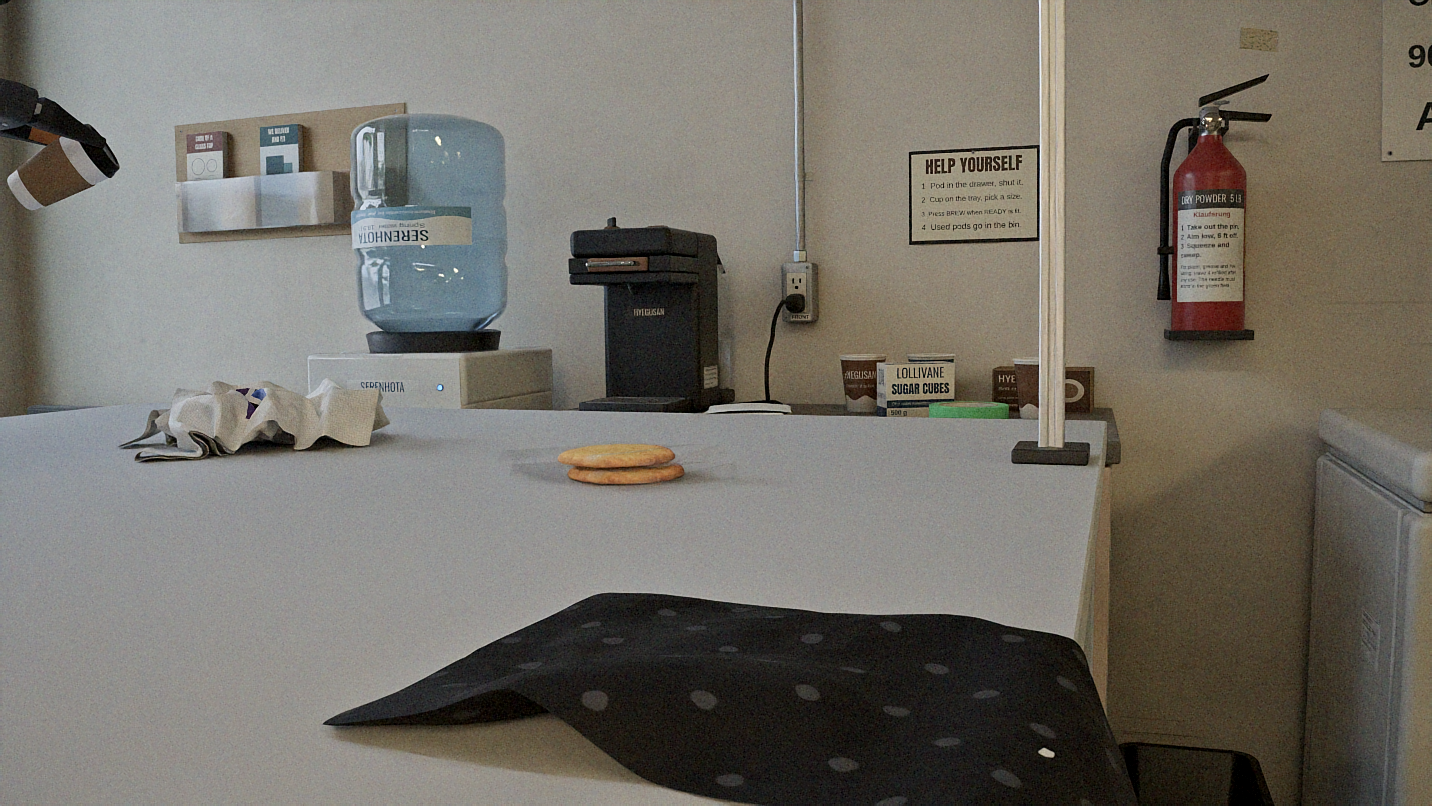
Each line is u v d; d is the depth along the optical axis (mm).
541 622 460
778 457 973
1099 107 1833
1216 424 1815
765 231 2033
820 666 376
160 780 310
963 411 1509
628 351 1868
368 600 508
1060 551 586
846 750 322
